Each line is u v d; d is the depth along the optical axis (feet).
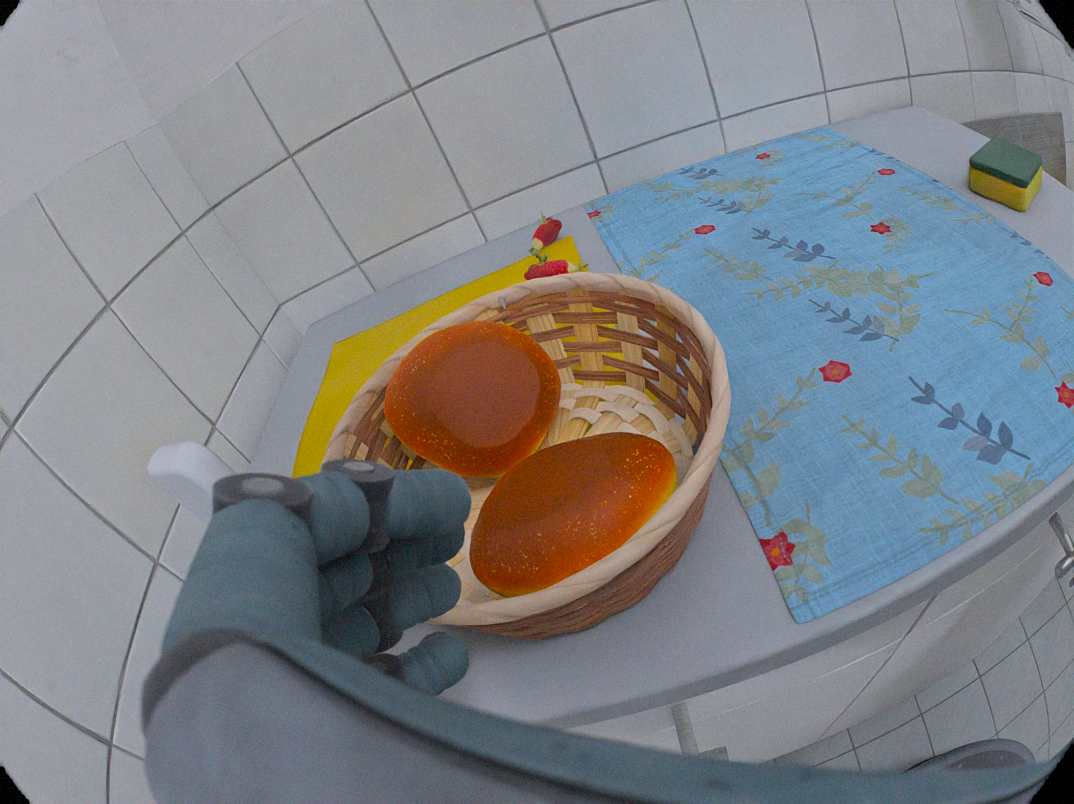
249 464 1.493
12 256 0.744
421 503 0.269
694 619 0.643
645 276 1.286
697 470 0.538
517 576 0.594
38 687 0.519
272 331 1.858
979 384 0.670
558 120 1.626
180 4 1.130
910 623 0.809
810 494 0.697
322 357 1.709
